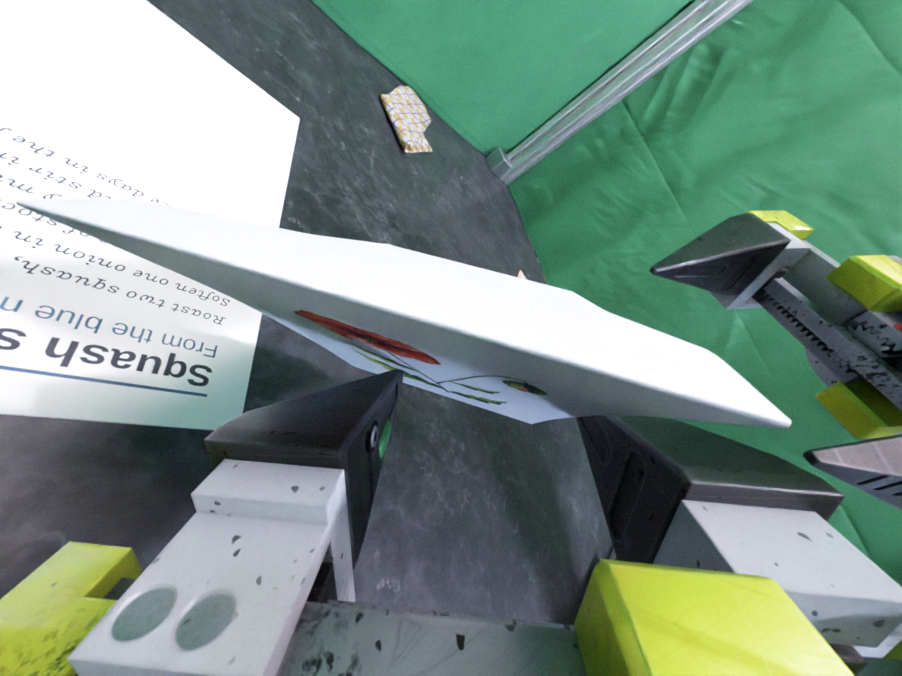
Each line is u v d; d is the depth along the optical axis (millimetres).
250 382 179
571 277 679
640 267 606
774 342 494
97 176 160
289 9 348
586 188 659
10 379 117
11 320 123
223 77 243
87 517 120
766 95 499
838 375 149
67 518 116
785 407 484
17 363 120
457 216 478
